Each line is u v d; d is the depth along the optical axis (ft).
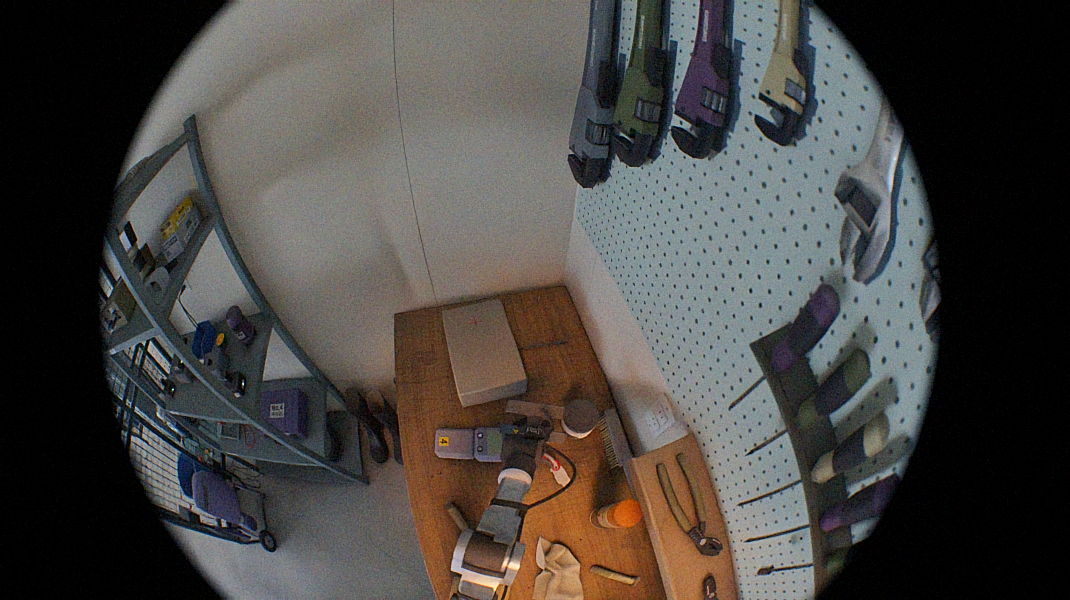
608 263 2.394
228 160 1.479
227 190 1.682
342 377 4.306
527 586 1.648
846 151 0.353
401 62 1.602
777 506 0.719
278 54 1.033
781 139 0.576
